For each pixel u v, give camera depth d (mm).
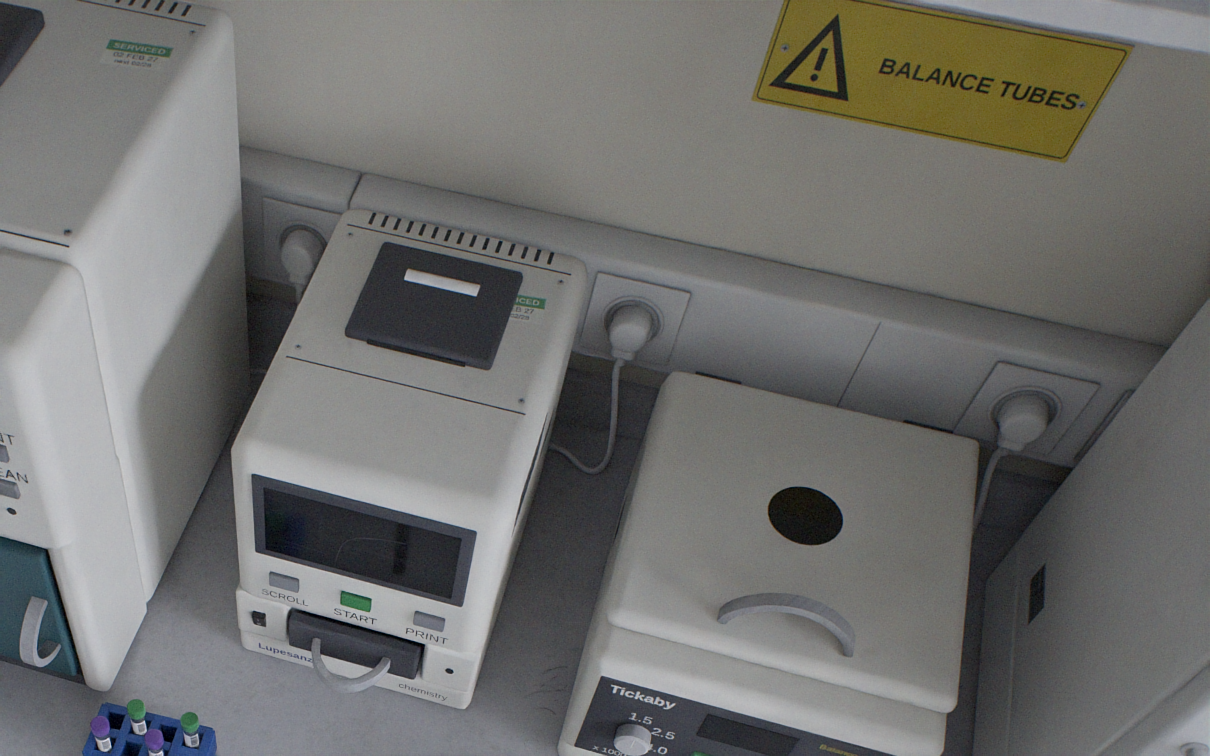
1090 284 1020
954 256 1037
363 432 932
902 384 1101
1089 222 979
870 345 1078
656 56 978
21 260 830
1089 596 951
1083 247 997
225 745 1117
